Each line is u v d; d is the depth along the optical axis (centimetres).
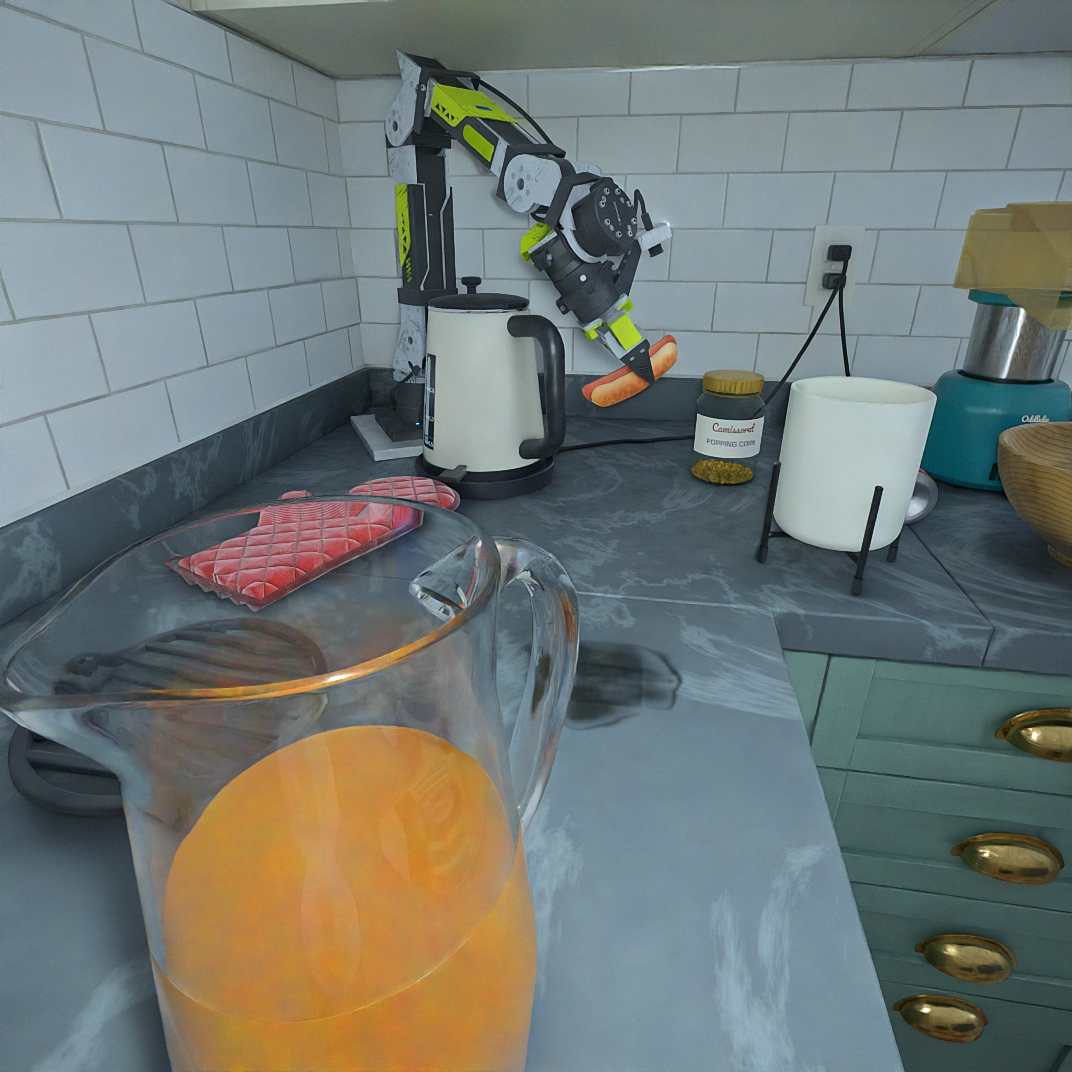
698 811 35.5
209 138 73.5
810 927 29.6
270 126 84.5
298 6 68.7
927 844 67.8
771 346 104.7
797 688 61.7
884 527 55.6
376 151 102.4
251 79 80.0
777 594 57.1
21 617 53.3
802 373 105.7
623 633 51.4
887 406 50.8
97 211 59.6
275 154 86.0
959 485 81.5
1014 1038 77.7
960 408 78.3
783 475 58.7
